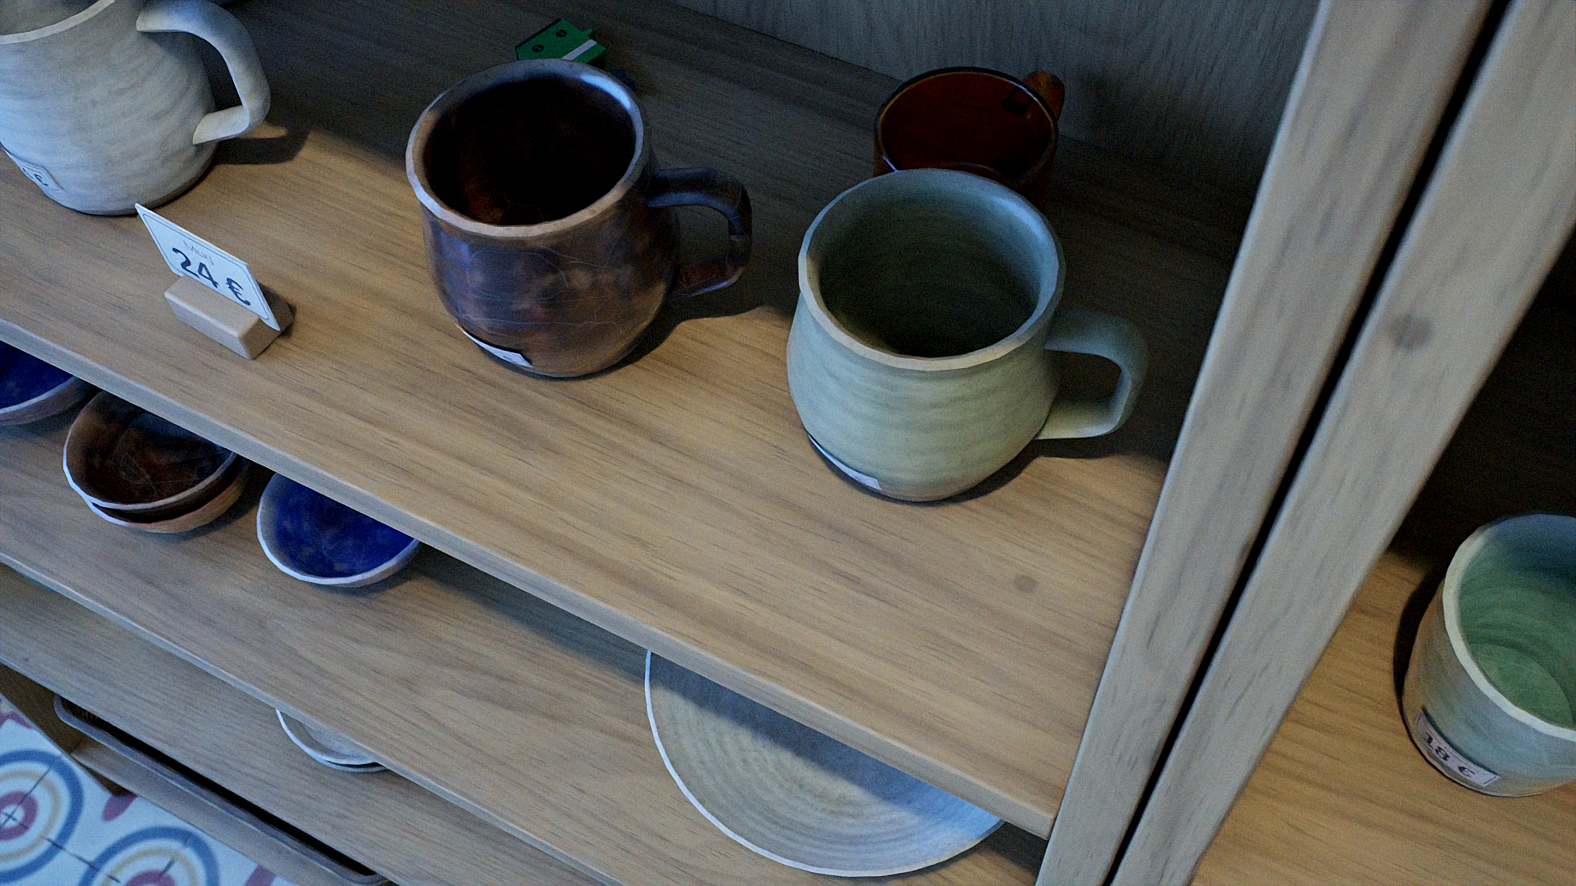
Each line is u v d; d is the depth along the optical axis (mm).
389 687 871
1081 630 487
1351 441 258
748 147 611
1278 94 545
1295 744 464
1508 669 467
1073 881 479
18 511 946
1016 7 572
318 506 918
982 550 505
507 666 876
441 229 485
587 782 836
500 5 663
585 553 509
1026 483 519
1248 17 526
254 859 1525
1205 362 263
